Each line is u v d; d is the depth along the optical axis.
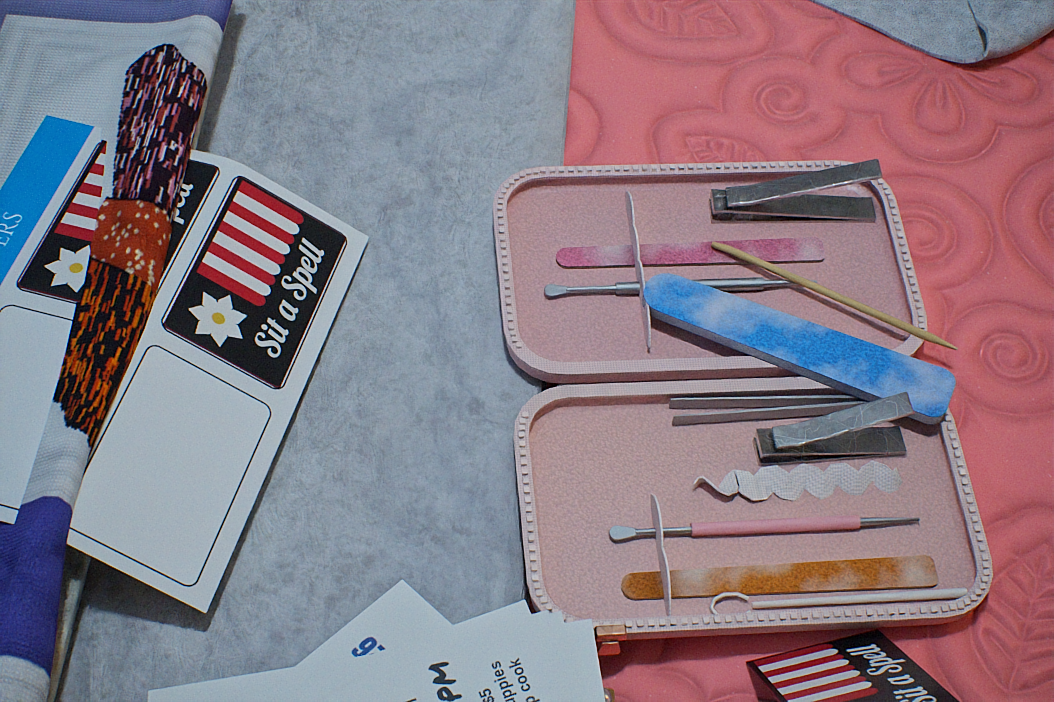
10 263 0.707
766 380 0.715
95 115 0.759
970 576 0.676
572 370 0.712
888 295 0.755
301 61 0.830
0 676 0.588
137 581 0.673
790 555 0.677
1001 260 0.772
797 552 0.678
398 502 0.691
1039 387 0.733
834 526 0.681
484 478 0.696
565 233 0.764
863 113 0.823
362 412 0.716
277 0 0.853
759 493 0.690
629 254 0.756
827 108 0.825
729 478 0.694
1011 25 0.840
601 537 0.677
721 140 0.816
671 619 0.647
